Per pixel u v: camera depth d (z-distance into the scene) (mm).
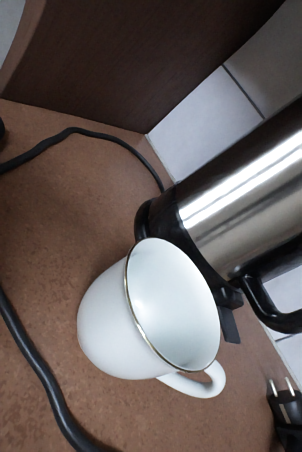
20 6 1082
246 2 298
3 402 132
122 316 138
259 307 223
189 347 178
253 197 214
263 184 210
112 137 355
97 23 228
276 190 205
